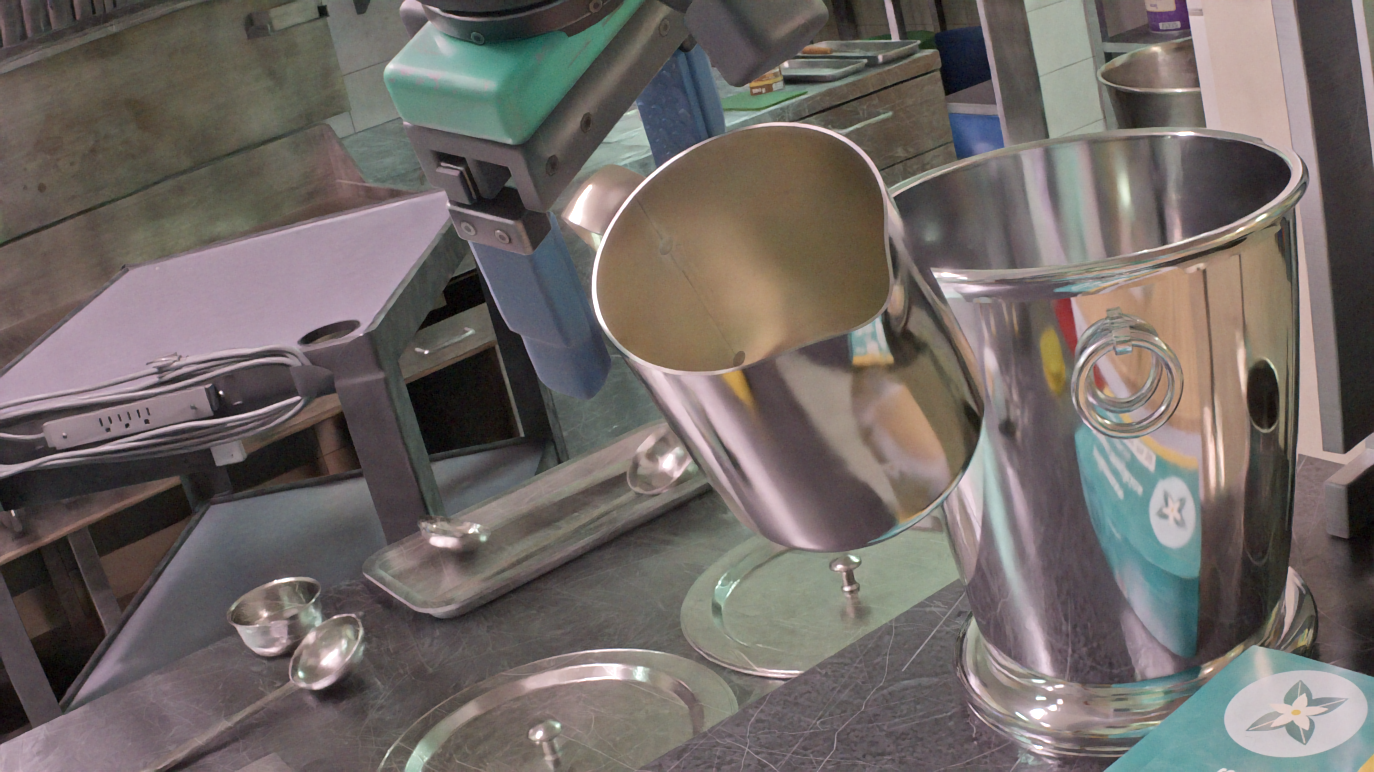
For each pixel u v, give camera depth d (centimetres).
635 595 129.6
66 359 179.5
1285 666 62.4
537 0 32.4
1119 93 162.7
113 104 312.9
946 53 547.7
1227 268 60.6
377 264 183.1
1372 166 76.9
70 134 308.8
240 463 345.2
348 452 359.9
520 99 32.7
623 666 118.2
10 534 242.0
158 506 335.7
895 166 341.9
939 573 121.7
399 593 134.8
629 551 137.5
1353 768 55.0
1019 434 64.4
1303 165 64.9
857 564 121.2
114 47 310.7
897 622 86.0
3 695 283.3
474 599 132.9
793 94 327.2
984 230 78.6
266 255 204.5
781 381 37.0
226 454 164.7
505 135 33.2
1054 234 79.1
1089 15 466.9
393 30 347.9
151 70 316.3
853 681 81.5
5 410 164.8
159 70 317.3
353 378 155.0
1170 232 76.9
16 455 160.7
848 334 35.9
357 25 342.8
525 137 33.3
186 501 339.3
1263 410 64.2
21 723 278.5
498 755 111.6
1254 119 86.1
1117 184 77.5
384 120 350.7
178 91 320.6
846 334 35.9
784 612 121.8
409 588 140.3
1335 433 79.4
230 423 155.5
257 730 121.8
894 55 340.0
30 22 284.2
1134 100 160.5
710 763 77.5
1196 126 156.2
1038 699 71.5
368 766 113.3
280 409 155.9
